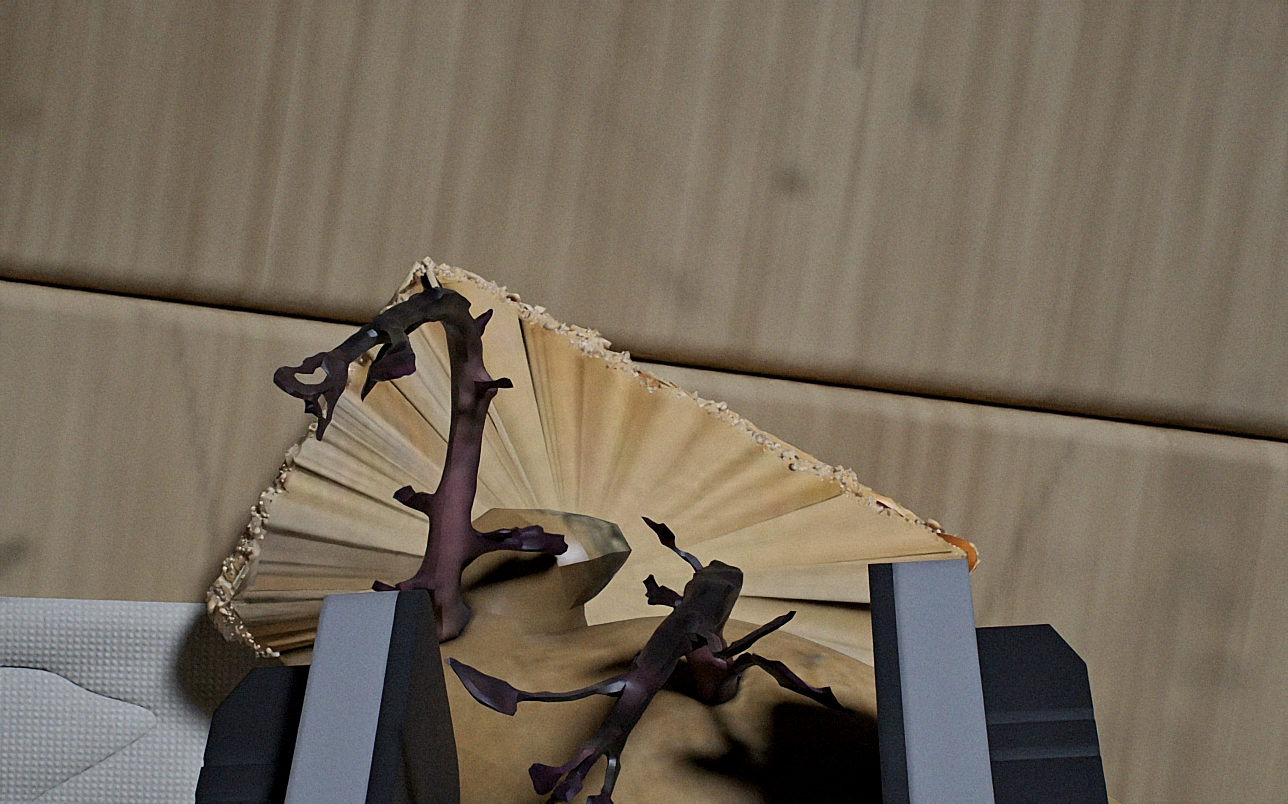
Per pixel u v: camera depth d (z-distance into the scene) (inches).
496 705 8.34
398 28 16.85
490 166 16.83
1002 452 16.67
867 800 9.48
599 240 16.80
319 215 16.90
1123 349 16.62
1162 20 16.57
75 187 16.99
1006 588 16.68
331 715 8.72
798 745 9.56
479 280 16.19
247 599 16.27
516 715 9.73
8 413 17.04
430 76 16.84
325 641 9.01
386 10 16.85
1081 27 16.60
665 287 16.78
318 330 16.95
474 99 16.83
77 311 17.02
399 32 16.85
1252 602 16.60
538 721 9.68
